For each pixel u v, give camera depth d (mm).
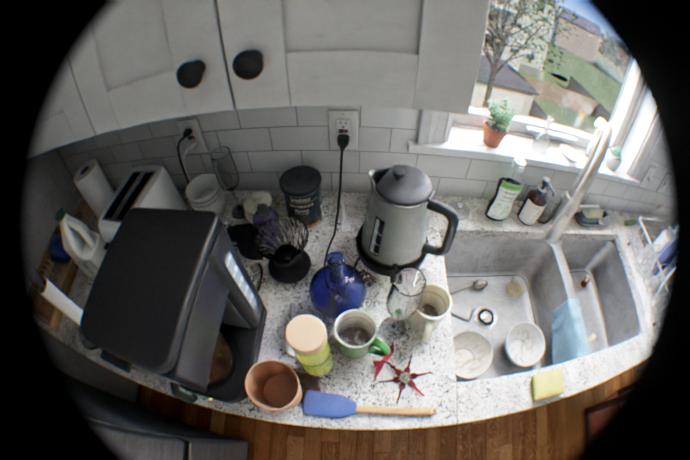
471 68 278
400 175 580
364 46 279
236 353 541
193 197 789
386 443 1143
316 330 433
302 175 739
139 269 334
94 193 703
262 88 313
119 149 754
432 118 672
